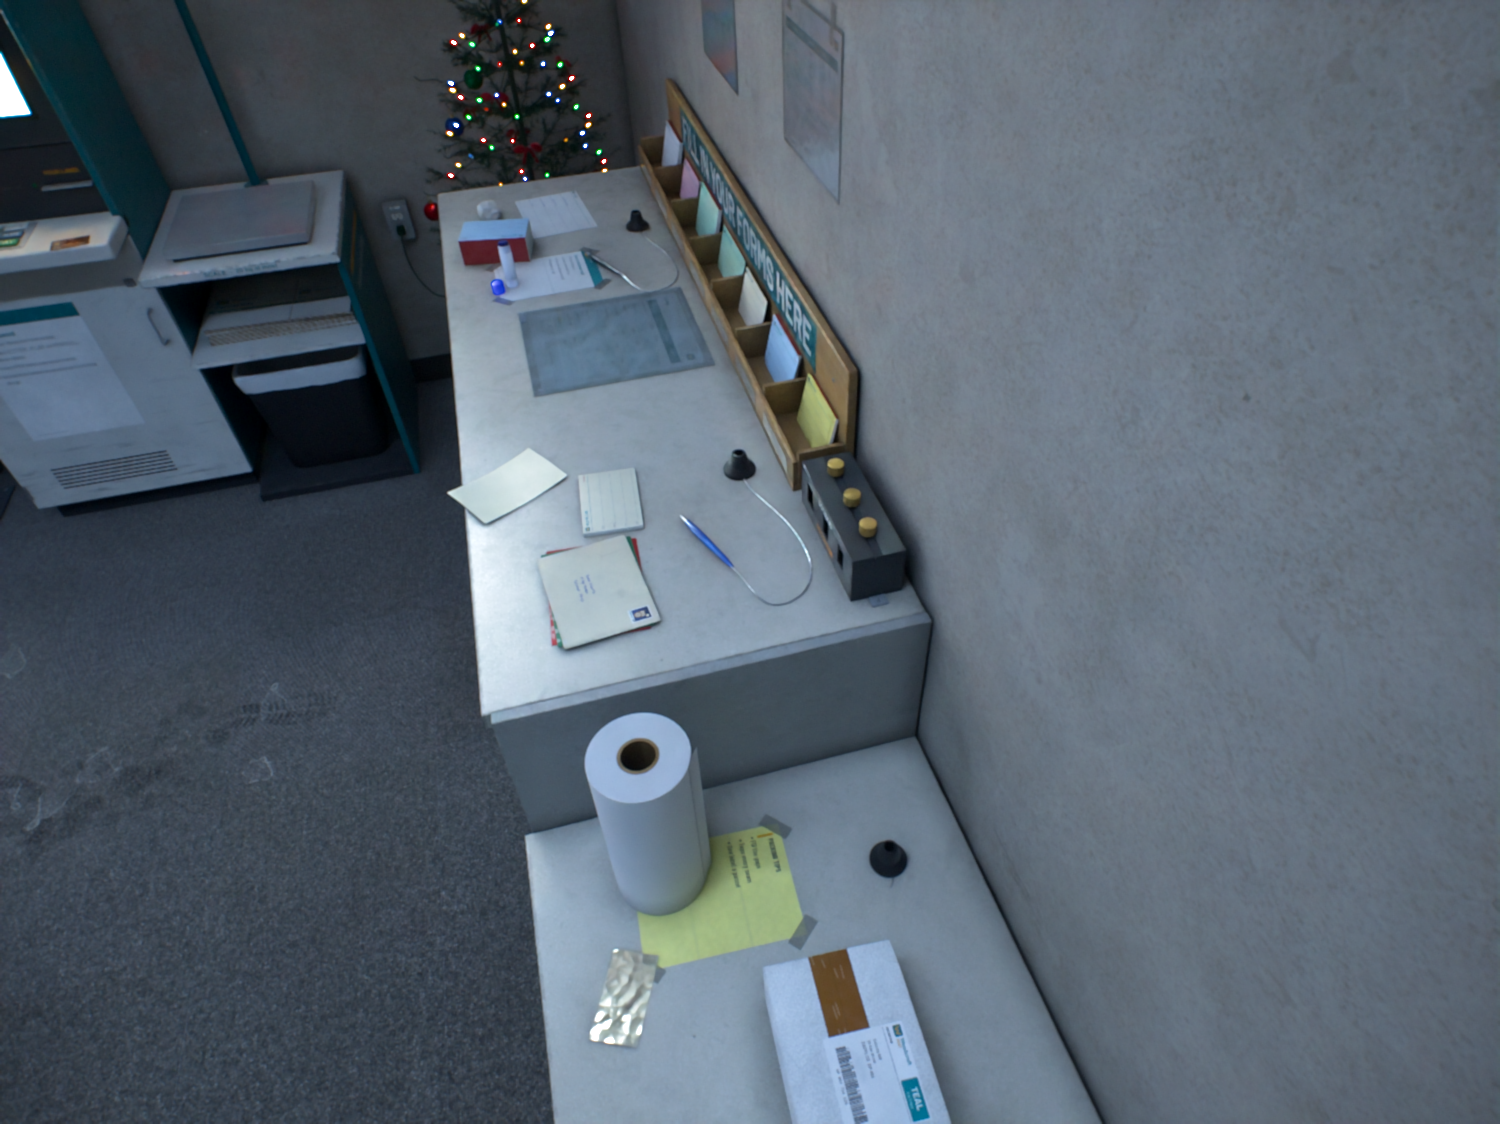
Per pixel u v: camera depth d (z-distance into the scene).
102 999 1.972
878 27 1.052
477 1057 1.861
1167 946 0.859
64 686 2.569
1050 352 0.837
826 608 1.292
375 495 3.098
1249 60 0.557
